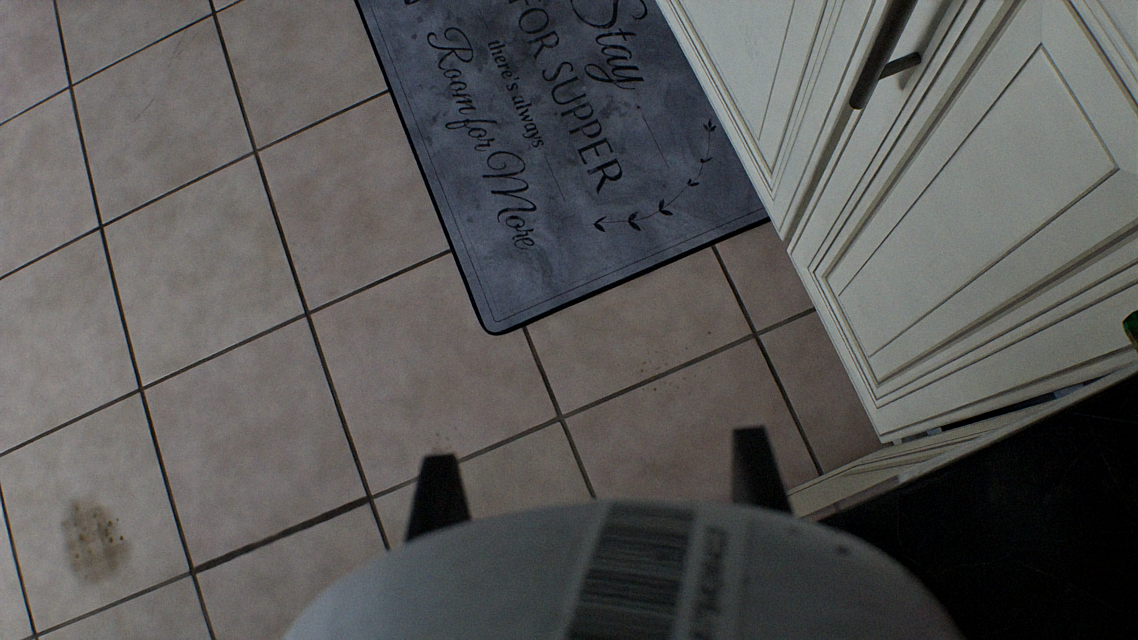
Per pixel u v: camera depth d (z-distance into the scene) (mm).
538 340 1194
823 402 1129
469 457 1171
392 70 1307
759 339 1159
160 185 1323
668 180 1214
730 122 1045
